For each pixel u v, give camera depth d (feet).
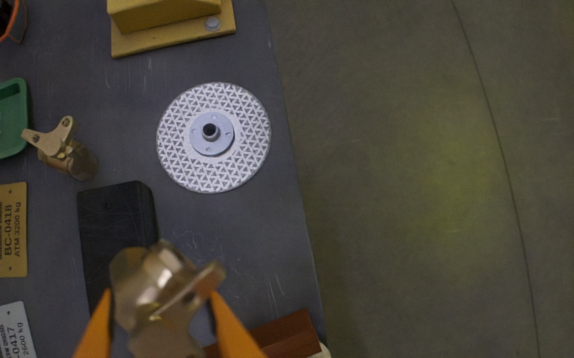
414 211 4.645
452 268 4.547
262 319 1.514
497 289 4.509
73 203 1.574
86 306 1.511
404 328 4.441
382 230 4.609
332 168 4.713
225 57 1.674
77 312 1.507
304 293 1.530
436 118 4.822
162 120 1.622
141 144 1.613
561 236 4.610
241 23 1.701
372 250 4.574
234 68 1.666
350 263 4.550
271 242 1.558
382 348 4.406
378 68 4.914
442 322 4.451
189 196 1.582
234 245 1.555
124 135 1.619
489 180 4.710
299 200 1.583
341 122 4.799
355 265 4.547
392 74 4.904
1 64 1.677
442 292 4.504
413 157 4.743
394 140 4.772
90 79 1.659
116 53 1.644
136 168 1.598
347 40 4.971
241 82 1.656
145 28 1.654
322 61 4.920
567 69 4.980
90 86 1.654
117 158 1.604
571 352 4.380
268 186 1.591
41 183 1.586
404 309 4.474
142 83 1.655
